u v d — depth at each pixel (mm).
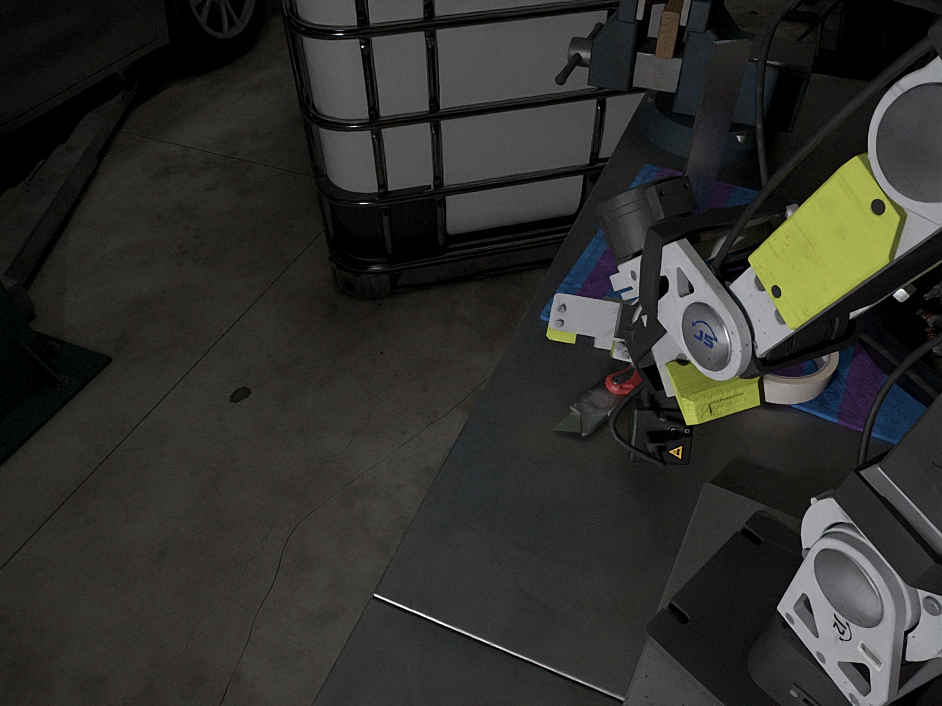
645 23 856
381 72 1583
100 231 2257
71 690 1271
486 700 422
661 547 491
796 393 563
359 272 1942
